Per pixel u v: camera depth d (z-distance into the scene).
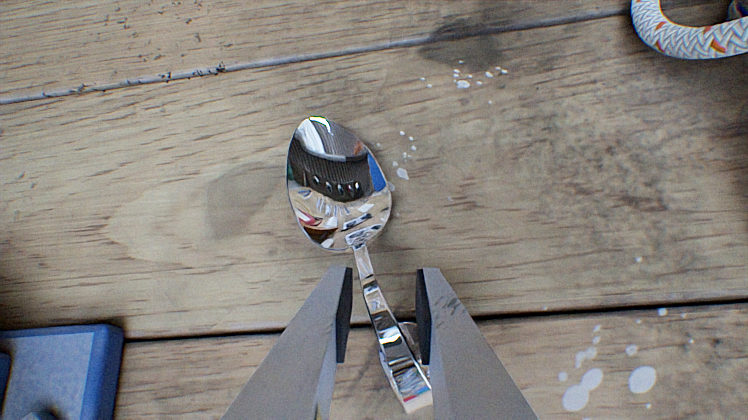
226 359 0.182
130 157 0.222
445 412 0.090
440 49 0.215
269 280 0.191
